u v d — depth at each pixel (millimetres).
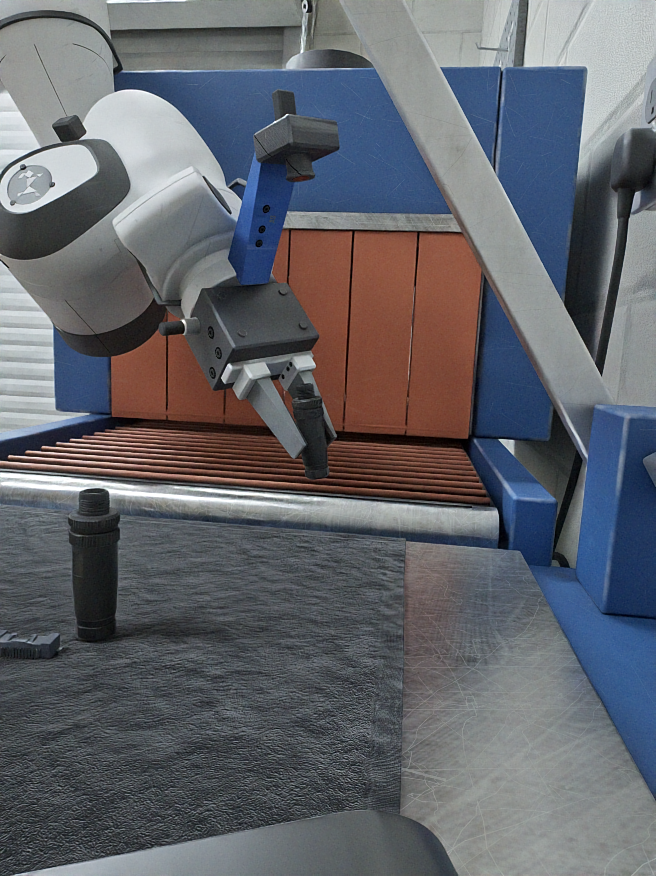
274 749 190
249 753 188
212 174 450
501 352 668
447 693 233
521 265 399
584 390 405
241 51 2589
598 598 351
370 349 677
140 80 677
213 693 219
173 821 160
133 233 372
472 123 638
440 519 431
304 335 419
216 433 719
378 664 244
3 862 146
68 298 462
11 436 565
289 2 2298
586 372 403
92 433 700
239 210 425
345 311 675
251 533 402
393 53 390
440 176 398
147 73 675
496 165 642
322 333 682
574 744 206
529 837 166
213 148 678
